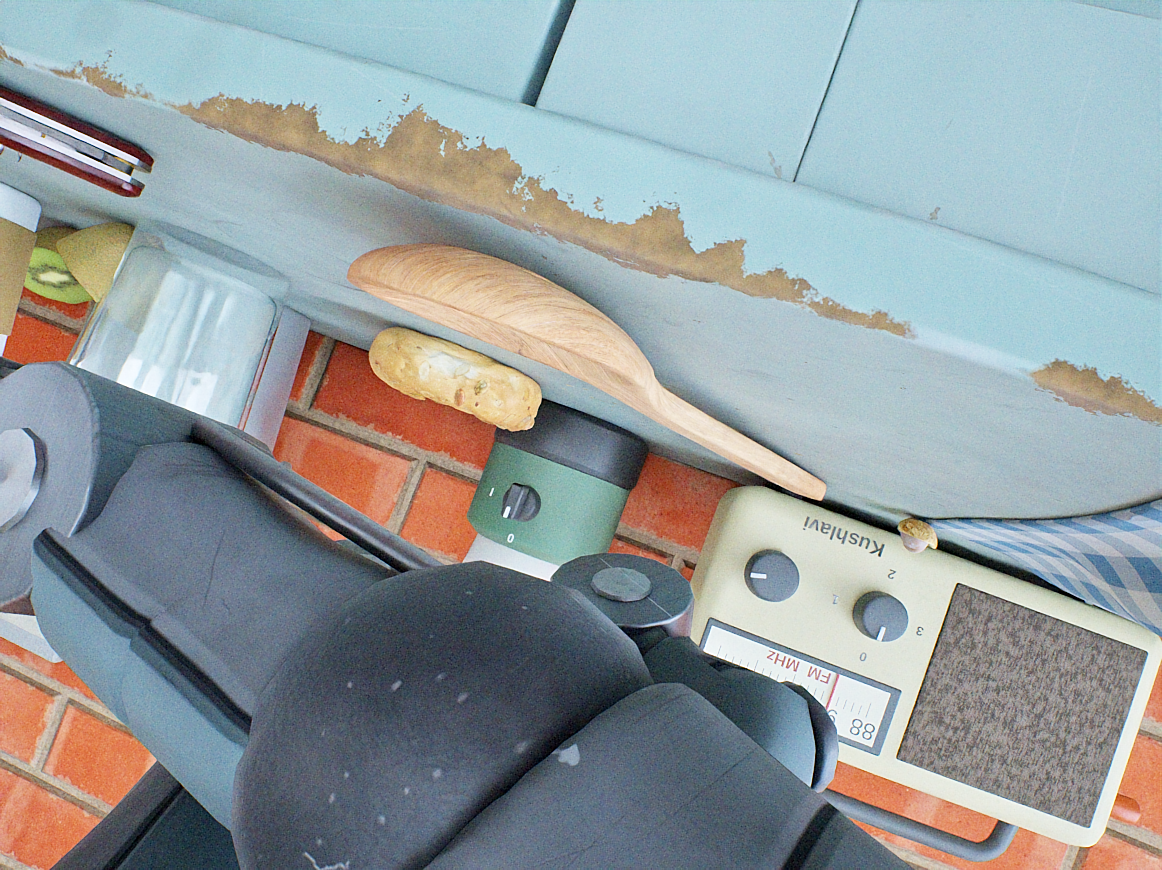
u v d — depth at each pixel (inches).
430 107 6.29
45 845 25.26
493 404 15.31
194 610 2.11
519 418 16.00
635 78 6.59
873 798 22.24
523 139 6.16
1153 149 6.00
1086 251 5.99
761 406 10.14
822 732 3.20
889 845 22.16
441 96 6.29
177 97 6.61
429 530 24.73
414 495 24.98
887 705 17.44
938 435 8.21
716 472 22.57
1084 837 17.09
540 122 6.15
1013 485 9.31
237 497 2.42
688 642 3.62
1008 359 5.53
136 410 2.56
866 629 17.04
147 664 1.99
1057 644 17.33
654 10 6.64
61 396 2.46
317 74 6.45
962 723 17.31
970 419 7.14
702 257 5.87
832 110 6.36
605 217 6.01
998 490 9.95
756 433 12.55
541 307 6.40
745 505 18.06
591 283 7.23
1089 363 5.44
